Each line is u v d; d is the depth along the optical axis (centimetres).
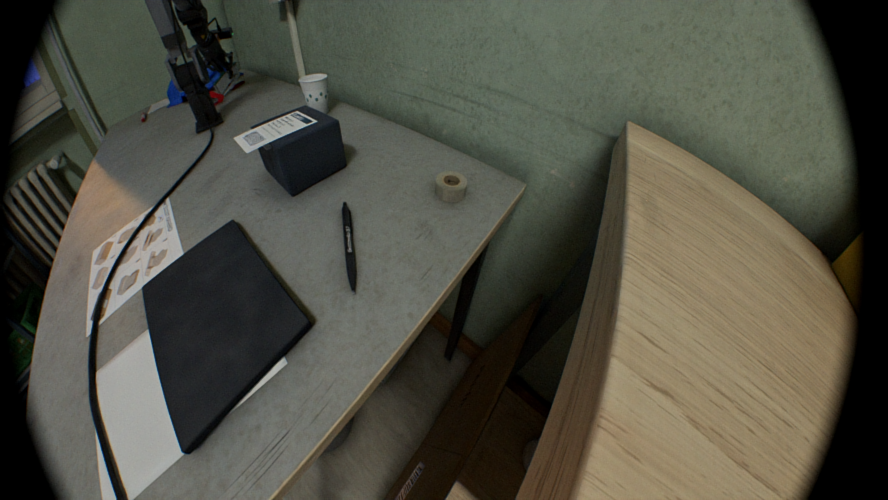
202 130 49.3
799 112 11.1
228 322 18.7
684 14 16.0
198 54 42.5
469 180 37.8
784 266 9.6
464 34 34.0
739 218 12.8
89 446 9.8
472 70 36.4
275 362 17.7
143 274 21.8
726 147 18.6
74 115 53.3
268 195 32.8
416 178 37.2
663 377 5.8
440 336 95.0
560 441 6.4
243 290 21.0
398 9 38.5
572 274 33.6
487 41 32.4
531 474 6.8
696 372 5.8
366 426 72.5
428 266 26.1
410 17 38.0
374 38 45.6
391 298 23.2
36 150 44.6
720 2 12.9
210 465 12.5
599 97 26.6
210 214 29.6
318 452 15.3
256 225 28.6
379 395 79.2
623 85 24.0
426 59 40.8
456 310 64.5
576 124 30.3
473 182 37.5
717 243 10.4
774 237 11.9
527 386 74.4
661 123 22.9
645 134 21.6
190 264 22.4
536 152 36.6
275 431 15.0
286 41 68.2
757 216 13.7
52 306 15.9
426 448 56.9
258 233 27.7
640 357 6.2
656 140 21.0
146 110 71.7
